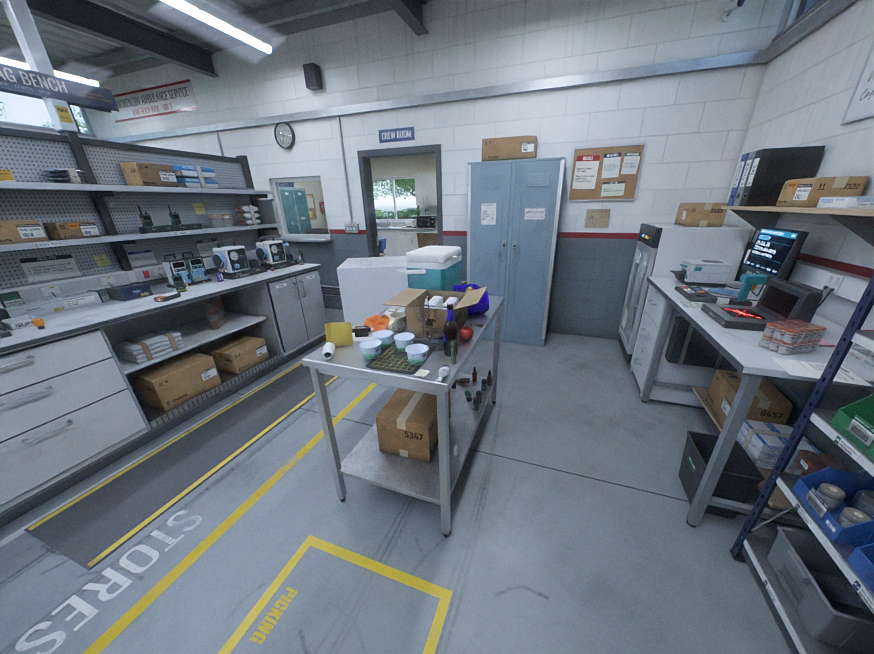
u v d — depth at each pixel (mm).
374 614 1215
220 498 1711
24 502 1634
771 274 1762
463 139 3342
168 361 2377
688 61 2536
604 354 3240
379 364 1267
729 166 2723
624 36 2641
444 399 1174
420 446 1608
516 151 2885
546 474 1827
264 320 2968
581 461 1914
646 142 2849
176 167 2482
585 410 2379
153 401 2219
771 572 1204
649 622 1179
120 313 1883
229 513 1626
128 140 4872
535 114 3049
